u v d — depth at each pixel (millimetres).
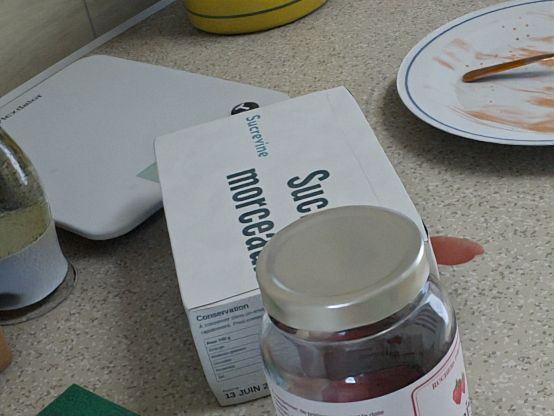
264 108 645
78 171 707
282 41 852
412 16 850
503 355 537
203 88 769
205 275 524
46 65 878
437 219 633
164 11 942
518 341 543
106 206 667
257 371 530
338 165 581
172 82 785
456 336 445
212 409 540
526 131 678
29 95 813
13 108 801
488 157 676
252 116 637
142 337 592
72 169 711
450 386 444
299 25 870
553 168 656
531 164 663
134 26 928
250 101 742
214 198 575
